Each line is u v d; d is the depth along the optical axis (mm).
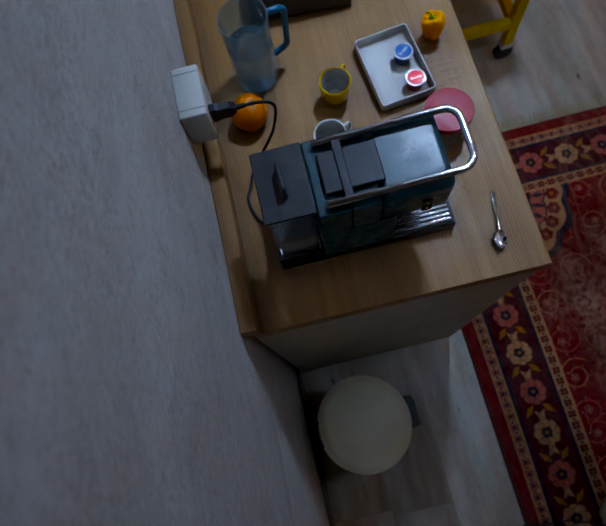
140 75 660
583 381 1689
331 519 1587
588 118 1936
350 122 975
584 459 1626
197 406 546
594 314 1743
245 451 715
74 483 287
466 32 1855
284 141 1029
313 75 1063
